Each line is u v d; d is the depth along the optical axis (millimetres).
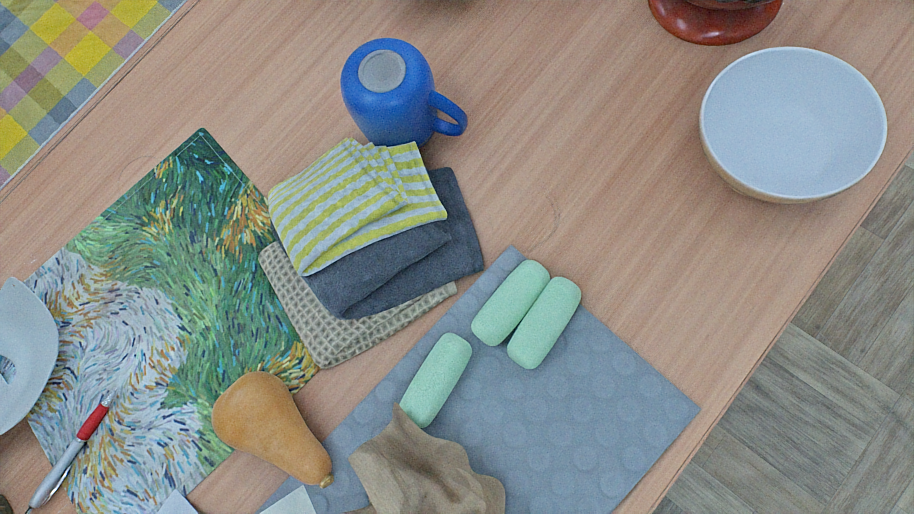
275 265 561
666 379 484
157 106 671
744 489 1131
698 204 528
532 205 555
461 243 539
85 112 687
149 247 612
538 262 537
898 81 531
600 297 518
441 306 540
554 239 541
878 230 1234
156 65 690
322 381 538
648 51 584
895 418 1124
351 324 523
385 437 499
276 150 624
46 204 655
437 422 505
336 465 508
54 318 605
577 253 533
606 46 594
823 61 475
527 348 478
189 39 693
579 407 488
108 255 617
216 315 574
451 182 570
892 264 1209
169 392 558
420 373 490
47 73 714
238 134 639
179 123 658
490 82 604
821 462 1123
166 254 605
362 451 441
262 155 625
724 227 518
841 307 1201
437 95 525
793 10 570
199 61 680
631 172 548
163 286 594
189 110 661
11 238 649
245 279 581
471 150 584
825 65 476
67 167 666
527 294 494
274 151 624
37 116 696
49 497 549
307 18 672
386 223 513
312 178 557
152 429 550
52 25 738
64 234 638
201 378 557
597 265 527
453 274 524
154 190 633
